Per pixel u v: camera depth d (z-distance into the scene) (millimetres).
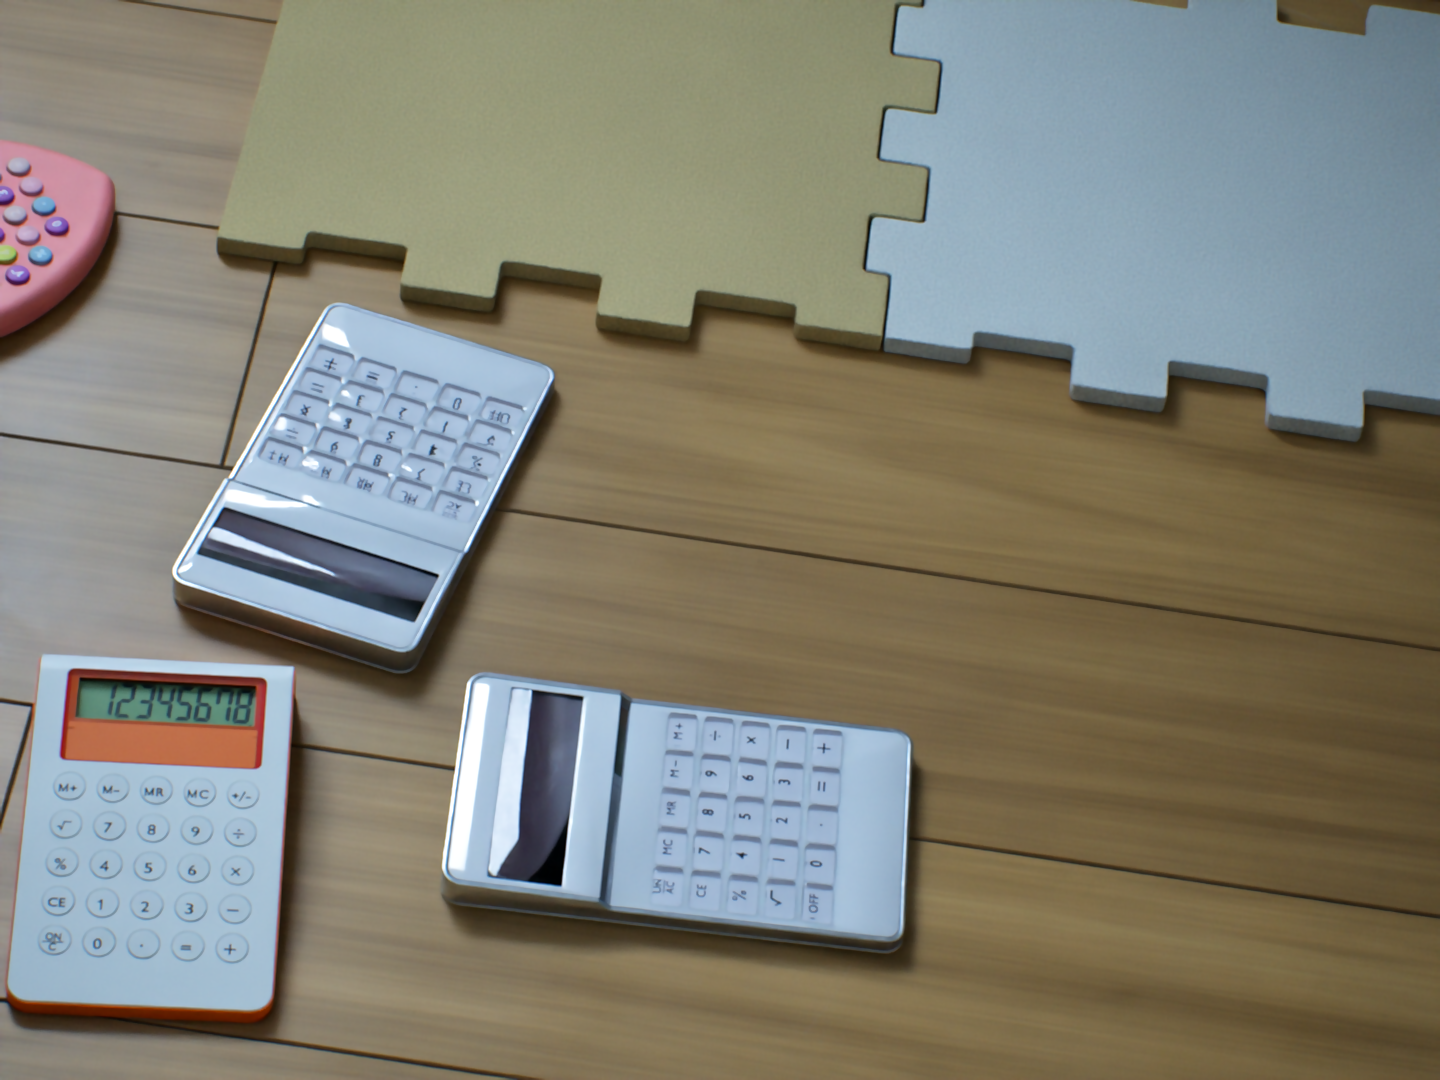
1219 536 1744
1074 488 1755
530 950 1566
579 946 1570
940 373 1793
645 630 1678
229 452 1722
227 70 1880
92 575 1670
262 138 1837
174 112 1858
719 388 1774
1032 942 1591
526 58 1889
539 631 1673
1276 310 1825
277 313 1779
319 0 1902
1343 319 1825
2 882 1564
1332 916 1614
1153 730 1669
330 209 1811
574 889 1571
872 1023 1559
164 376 1748
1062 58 1925
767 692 1663
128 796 1570
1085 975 1583
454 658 1659
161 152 1839
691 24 1916
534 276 1805
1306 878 1625
